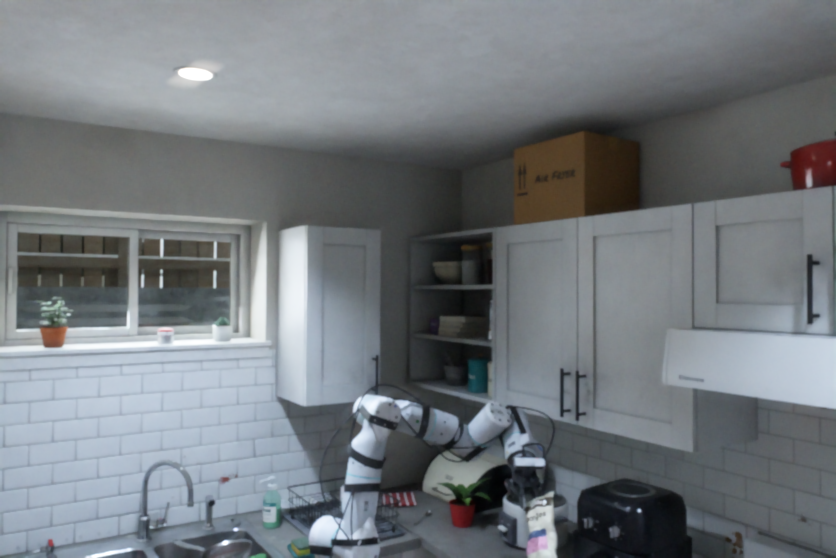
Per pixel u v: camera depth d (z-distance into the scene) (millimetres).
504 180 3123
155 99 2165
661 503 2001
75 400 2444
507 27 1558
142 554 2380
